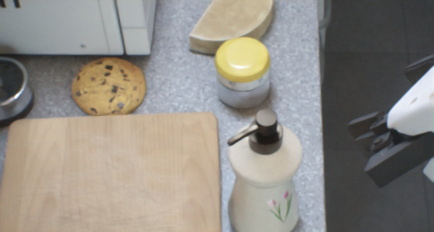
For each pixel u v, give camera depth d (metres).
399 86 2.071
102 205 0.826
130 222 0.814
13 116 0.904
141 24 0.903
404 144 0.412
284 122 0.906
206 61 0.959
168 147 0.865
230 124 0.906
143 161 0.855
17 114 0.905
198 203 0.824
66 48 0.942
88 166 0.853
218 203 0.824
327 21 1.138
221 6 0.970
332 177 1.921
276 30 0.984
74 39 0.929
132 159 0.857
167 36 0.984
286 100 0.923
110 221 0.815
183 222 0.812
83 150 0.865
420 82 0.426
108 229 0.810
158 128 0.879
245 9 0.967
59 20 0.903
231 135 0.898
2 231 0.812
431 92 0.391
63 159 0.859
